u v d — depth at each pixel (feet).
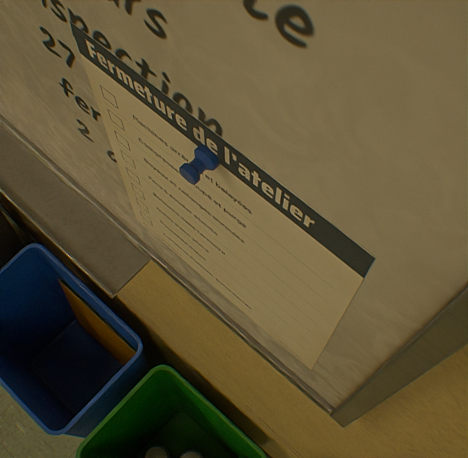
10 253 5.267
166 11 0.886
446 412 1.414
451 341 0.958
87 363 5.986
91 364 5.983
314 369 1.795
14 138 2.439
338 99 0.746
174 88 1.063
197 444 5.693
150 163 1.468
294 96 0.812
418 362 1.121
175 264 2.102
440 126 0.649
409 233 0.856
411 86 0.636
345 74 0.701
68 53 1.320
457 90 0.593
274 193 1.082
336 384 1.741
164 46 0.973
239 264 1.550
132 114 1.307
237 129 1.005
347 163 0.839
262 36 0.763
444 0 0.525
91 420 4.643
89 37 1.164
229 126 1.019
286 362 1.988
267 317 1.734
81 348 6.044
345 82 0.712
